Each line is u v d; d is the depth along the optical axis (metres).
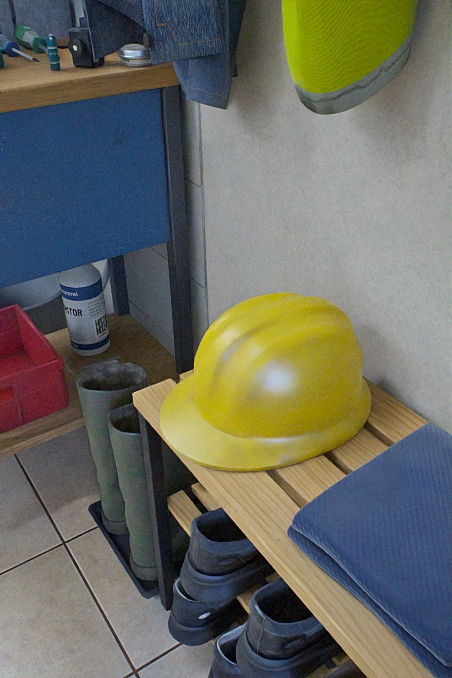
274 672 0.740
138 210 1.111
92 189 1.046
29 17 1.258
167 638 1.068
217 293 1.206
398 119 0.715
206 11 0.773
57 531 1.259
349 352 0.772
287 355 0.728
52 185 1.006
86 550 1.218
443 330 0.758
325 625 0.600
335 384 0.752
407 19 0.620
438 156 0.685
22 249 1.027
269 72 0.875
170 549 1.034
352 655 0.573
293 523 0.644
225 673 0.896
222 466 0.743
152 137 1.063
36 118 0.947
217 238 1.140
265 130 0.924
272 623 0.706
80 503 1.316
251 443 0.754
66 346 1.453
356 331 0.895
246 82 0.926
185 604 0.967
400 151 0.727
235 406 0.740
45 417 1.249
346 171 0.810
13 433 1.212
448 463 0.689
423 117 0.686
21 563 1.199
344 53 0.601
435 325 0.766
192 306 1.303
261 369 0.724
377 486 0.666
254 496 0.712
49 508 1.307
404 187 0.738
